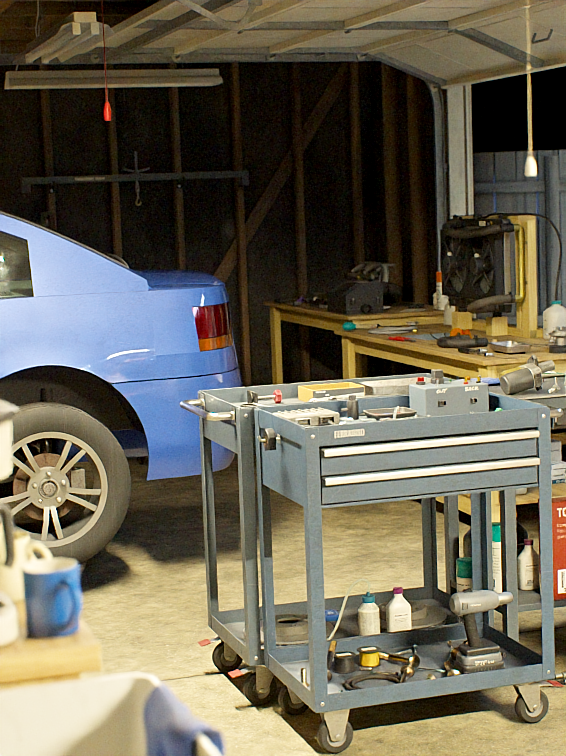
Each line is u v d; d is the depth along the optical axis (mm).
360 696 4141
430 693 4204
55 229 9632
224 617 4983
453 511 5185
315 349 10332
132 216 9864
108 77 8826
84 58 8245
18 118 9584
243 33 7665
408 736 4299
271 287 10194
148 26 7042
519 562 5029
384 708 4540
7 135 9572
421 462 4130
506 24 7247
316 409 4437
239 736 4350
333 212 10275
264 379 10243
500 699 4581
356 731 4355
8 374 5705
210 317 6059
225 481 8282
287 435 4169
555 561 4889
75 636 2156
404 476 4093
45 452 5970
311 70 10132
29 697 2062
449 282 7834
